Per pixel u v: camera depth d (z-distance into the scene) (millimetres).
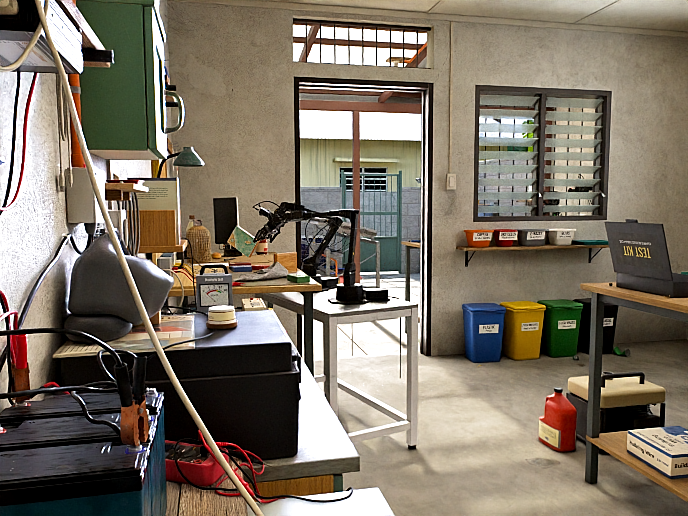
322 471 974
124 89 1198
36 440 589
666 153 4818
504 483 2438
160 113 1425
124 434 569
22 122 823
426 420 3157
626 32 4610
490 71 4405
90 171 467
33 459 545
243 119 4029
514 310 4303
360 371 4097
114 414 662
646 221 4835
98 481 517
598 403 2399
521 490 2377
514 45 4429
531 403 3419
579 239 4709
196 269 2870
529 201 7198
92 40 823
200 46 3922
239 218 4085
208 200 4026
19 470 522
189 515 756
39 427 624
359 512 806
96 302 948
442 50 4305
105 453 561
